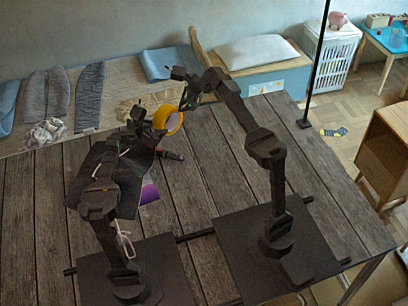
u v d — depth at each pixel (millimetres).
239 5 2579
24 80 2334
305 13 2811
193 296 1187
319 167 1566
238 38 2803
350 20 3001
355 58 3377
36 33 2213
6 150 1891
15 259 1254
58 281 1206
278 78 2724
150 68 2333
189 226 1366
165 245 1283
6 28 2107
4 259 1252
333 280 1990
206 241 1325
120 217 1385
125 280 1064
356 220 1388
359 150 2235
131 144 1158
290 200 1417
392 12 3065
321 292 1945
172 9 2436
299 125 1730
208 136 1685
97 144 1645
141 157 1590
